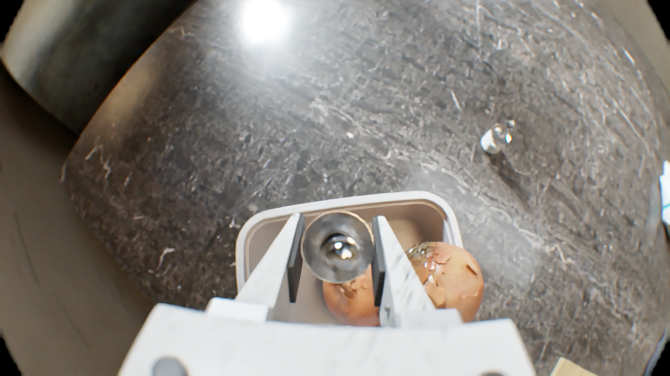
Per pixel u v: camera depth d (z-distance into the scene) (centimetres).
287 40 38.4
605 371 24.1
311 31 38.7
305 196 32.4
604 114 35.6
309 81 36.3
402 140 34.0
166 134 34.8
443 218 25.4
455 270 18.2
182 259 30.6
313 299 29.4
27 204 36.9
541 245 30.4
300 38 38.4
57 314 25.6
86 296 36.7
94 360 25.4
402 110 35.1
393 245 10.1
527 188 32.3
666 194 28.7
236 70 37.1
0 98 38.7
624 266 28.7
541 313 28.1
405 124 34.5
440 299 17.3
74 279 37.2
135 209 32.2
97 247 55.8
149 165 33.7
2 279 15.7
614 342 25.4
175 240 31.2
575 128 34.6
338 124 34.6
